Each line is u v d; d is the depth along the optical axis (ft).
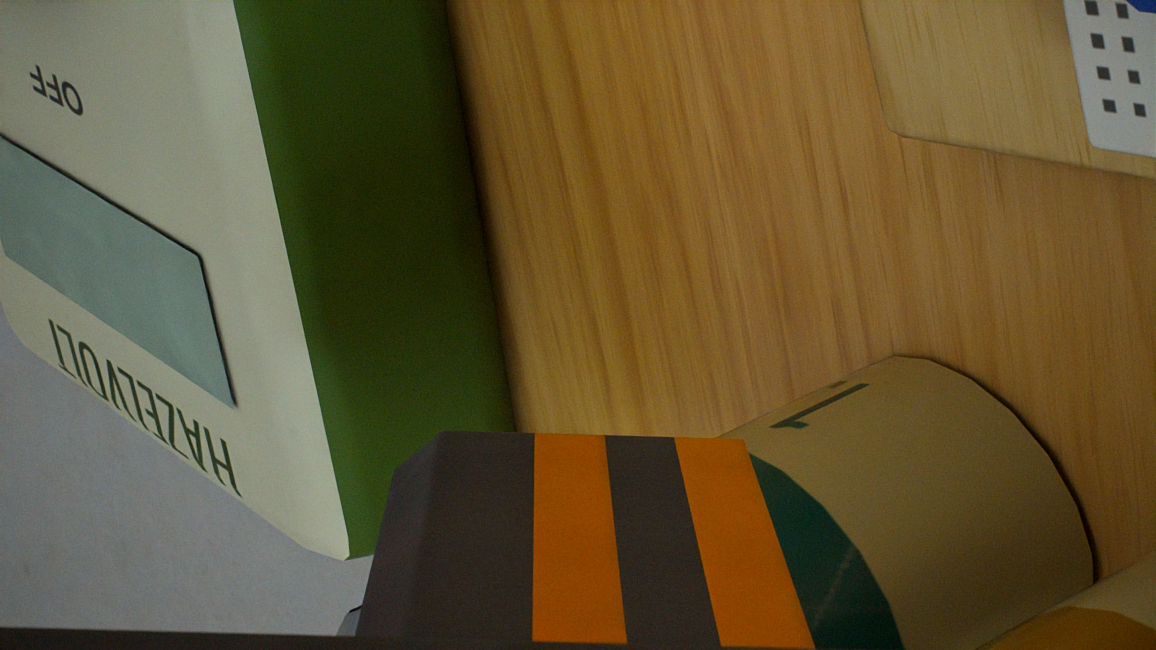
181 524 2.561
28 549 2.472
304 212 0.928
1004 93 0.671
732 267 0.872
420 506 0.344
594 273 0.946
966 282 0.774
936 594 0.747
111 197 1.014
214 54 0.893
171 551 2.563
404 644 0.178
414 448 1.000
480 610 0.294
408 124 0.939
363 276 0.954
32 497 2.459
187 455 1.071
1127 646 0.641
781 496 0.746
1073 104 0.652
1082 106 0.605
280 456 0.991
